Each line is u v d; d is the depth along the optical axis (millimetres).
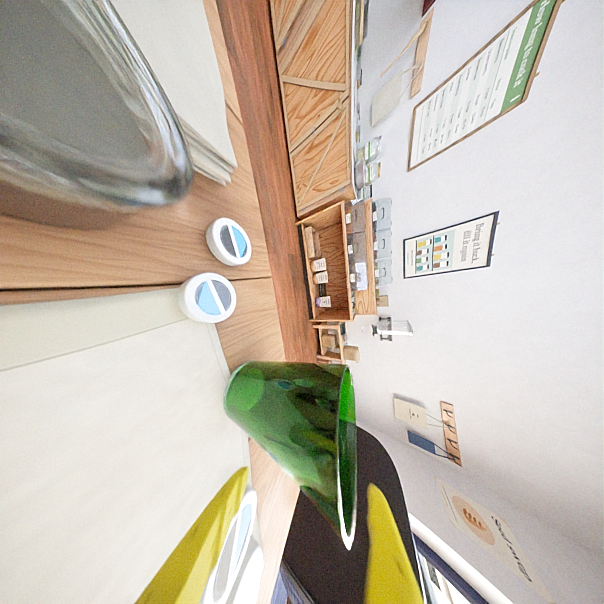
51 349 94
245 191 212
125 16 105
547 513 1724
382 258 1705
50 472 97
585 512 1624
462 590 1561
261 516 216
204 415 150
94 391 103
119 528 115
